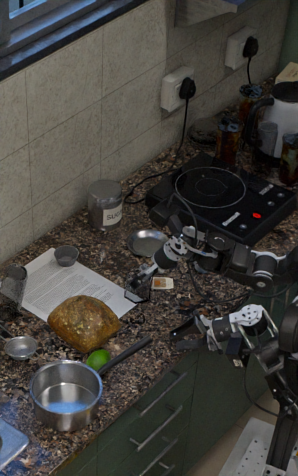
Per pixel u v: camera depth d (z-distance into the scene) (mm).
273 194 2578
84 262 2461
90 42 2271
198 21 2481
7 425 2056
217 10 2420
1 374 2171
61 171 2455
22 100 2177
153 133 2735
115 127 2555
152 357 2214
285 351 1985
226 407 2868
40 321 2300
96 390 2099
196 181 2619
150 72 2554
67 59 2233
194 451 2836
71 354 2219
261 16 2897
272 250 2503
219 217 2502
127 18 2342
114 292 2377
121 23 2333
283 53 3132
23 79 2141
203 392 2621
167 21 2493
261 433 2583
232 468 2496
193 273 2433
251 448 2532
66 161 2449
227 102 3009
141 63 2496
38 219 2483
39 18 2204
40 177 2392
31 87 2179
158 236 2532
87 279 2412
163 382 2335
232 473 2484
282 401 2009
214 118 2973
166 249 2189
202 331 2033
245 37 2802
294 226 2578
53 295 2367
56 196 2496
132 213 2615
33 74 2161
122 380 2161
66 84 2280
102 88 2411
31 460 1993
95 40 2283
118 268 2445
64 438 2037
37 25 2178
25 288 2385
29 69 2140
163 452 2492
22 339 2226
